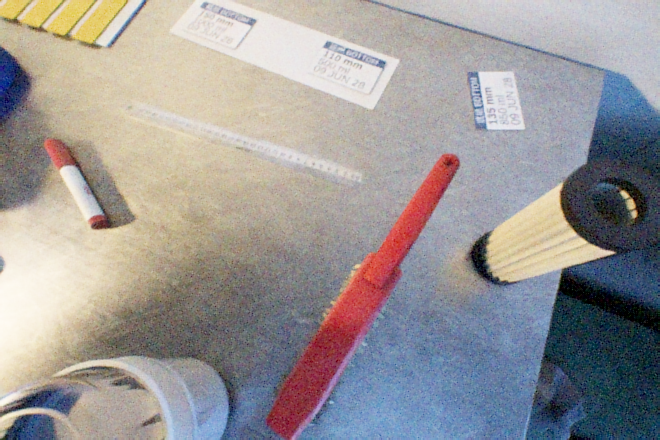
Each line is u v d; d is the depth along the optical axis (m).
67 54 0.430
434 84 0.403
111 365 0.188
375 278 0.256
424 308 0.314
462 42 0.425
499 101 0.391
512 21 0.426
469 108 0.390
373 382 0.293
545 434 0.798
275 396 0.290
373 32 0.434
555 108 0.388
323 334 0.250
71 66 0.423
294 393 0.237
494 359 0.297
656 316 1.032
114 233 0.345
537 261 0.241
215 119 0.391
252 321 0.312
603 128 0.512
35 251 0.340
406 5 0.466
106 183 0.365
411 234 0.265
